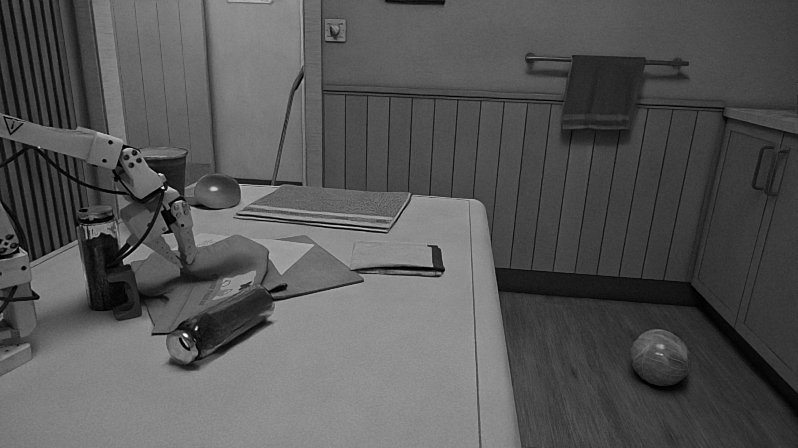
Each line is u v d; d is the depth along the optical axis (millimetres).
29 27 2053
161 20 3512
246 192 1206
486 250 925
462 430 473
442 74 2193
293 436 456
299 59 3542
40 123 2156
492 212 2334
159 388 512
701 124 2126
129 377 527
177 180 902
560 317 2222
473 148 2260
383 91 2223
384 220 1001
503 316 2213
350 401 503
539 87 2164
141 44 3576
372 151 2315
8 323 554
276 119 3682
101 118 2414
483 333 641
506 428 487
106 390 506
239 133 3743
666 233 2272
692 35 2042
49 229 2240
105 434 450
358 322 648
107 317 641
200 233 928
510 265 2402
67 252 834
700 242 2250
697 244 2279
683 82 2095
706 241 2204
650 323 2198
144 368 543
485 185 2302
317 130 2314
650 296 2367
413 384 533
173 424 465
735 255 1975
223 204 1066
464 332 639
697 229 2260
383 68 2214
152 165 867
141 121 3739
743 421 1620
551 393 1721
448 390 528
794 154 1672
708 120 2118
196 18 3482
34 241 2151
